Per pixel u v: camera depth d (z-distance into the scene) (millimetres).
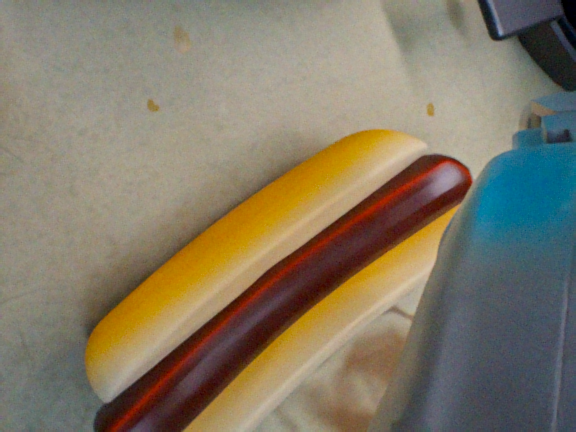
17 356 268
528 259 82
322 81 297
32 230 264
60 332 273
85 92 264
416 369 78
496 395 70
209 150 284
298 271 262
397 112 311
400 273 273
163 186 279
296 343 267
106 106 268
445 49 315
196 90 279
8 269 263
